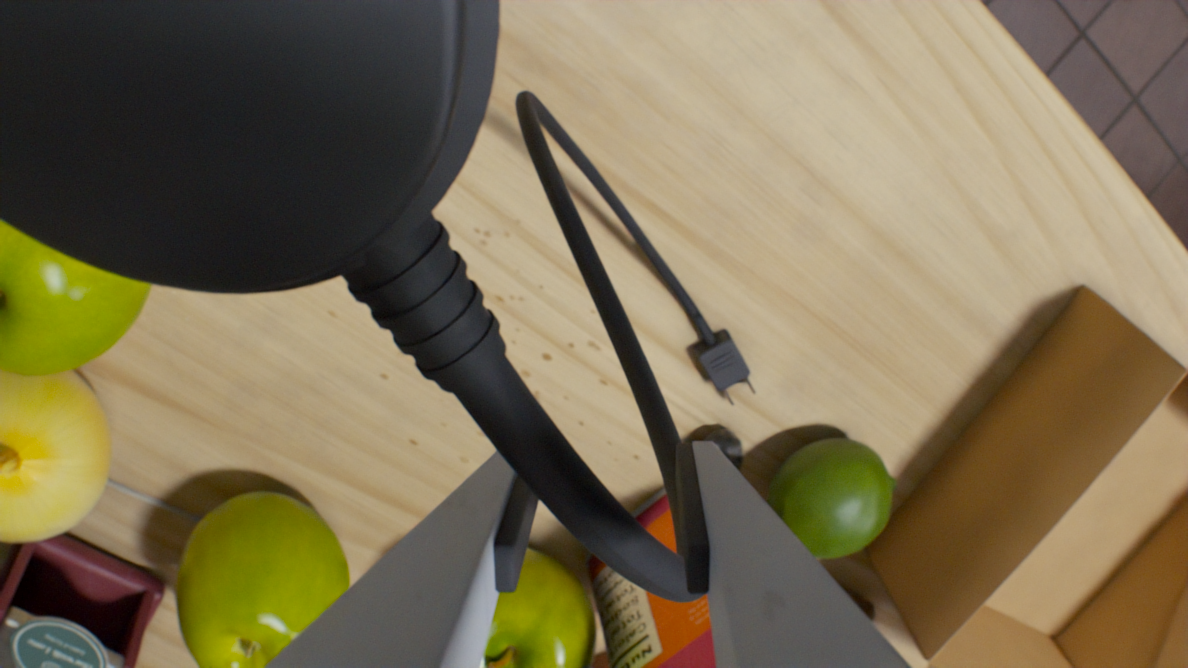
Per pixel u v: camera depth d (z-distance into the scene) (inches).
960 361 22.23
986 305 21.69
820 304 20.94
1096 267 21.79
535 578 20.04
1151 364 19.30
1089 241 21.45
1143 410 18.98
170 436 19.74
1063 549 25.42
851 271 20.73
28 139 2.36
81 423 17.05
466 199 18.67
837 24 18.37
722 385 20.82
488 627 3.55
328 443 20.43
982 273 21.31
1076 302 21.85
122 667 18.34
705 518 3.97
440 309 3.22
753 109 18.84
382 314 3.22
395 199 2.73
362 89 2.54
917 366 22.07
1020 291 21.69
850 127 19.32
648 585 4.45
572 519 3.82
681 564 4.67
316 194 2.66
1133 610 25.41
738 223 19.82
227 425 19.85
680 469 4.55
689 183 19.28
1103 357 20.49
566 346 20.37
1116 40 58.13
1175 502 25.53
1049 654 25.72
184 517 20.63
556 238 19.32
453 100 2.63
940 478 23.06
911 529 23.08
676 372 21.07
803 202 19.86
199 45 2.36
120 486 19.93
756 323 20.88
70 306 14.44
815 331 21.21
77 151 2.42
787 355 21.35
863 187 19.93
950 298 21.44
